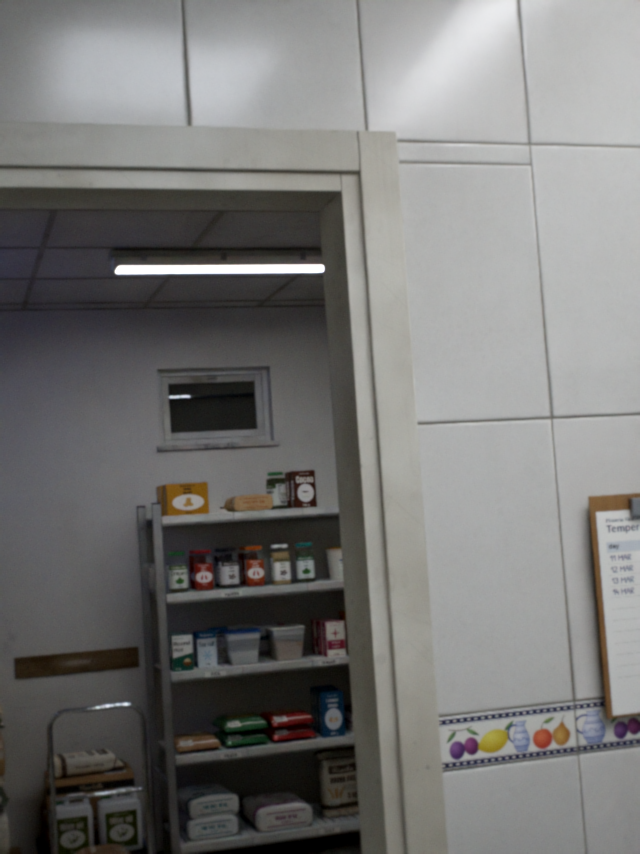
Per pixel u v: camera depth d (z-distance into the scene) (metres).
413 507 1.766
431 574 1.778
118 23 1.724
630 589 1.843
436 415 1.802
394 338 1.781
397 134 1.825
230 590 5.933
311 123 1.789
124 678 6.266
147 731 6.275
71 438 6.300
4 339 6.252
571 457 1.856
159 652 6.326
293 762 6.467
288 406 6.631
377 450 1.768
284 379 6.638
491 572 1.804
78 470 6.296
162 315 6.487
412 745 1.735
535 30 1.904
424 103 1.841
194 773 6.321
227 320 6.581
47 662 6.159
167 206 1.808
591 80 1.923
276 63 1.782
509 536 1.817
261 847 6.276
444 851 1.734
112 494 6.332
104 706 5.485
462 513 1.800
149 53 1.732
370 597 1.745
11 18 1.683
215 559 6.170
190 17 1.753
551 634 1.822
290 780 6.454
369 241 1.784
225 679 6.407
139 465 6.383
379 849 1.748
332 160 1.780
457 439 1.808
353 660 1.826
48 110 1.686
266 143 1.754
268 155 1.754
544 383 1.854
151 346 6.456
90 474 6.311
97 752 5.980
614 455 1.876
